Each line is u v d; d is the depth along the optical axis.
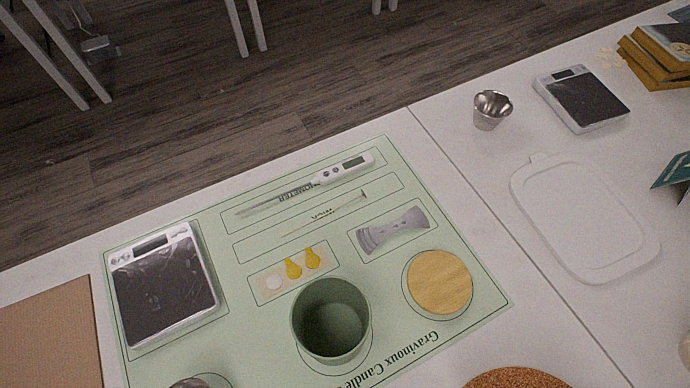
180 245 0.448
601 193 0.509
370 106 1.595
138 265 0.434
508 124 0.579
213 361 0.399
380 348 0.407
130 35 1.839
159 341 0.409
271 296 0.435
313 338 0.401
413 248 0.469
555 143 0.560
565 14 1.958
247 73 1.697
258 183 0.519
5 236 1.266
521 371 0.388
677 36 0.599
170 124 1.535
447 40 1.832
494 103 0.569
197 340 0.410
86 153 1.455
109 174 1.404
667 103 0.607
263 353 0.403
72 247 0.467
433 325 0.420
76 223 1.295
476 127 0.574
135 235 0.476
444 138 0.563
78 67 1.416
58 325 0.415
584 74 0.614
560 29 1.890
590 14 1.962
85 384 0.384
